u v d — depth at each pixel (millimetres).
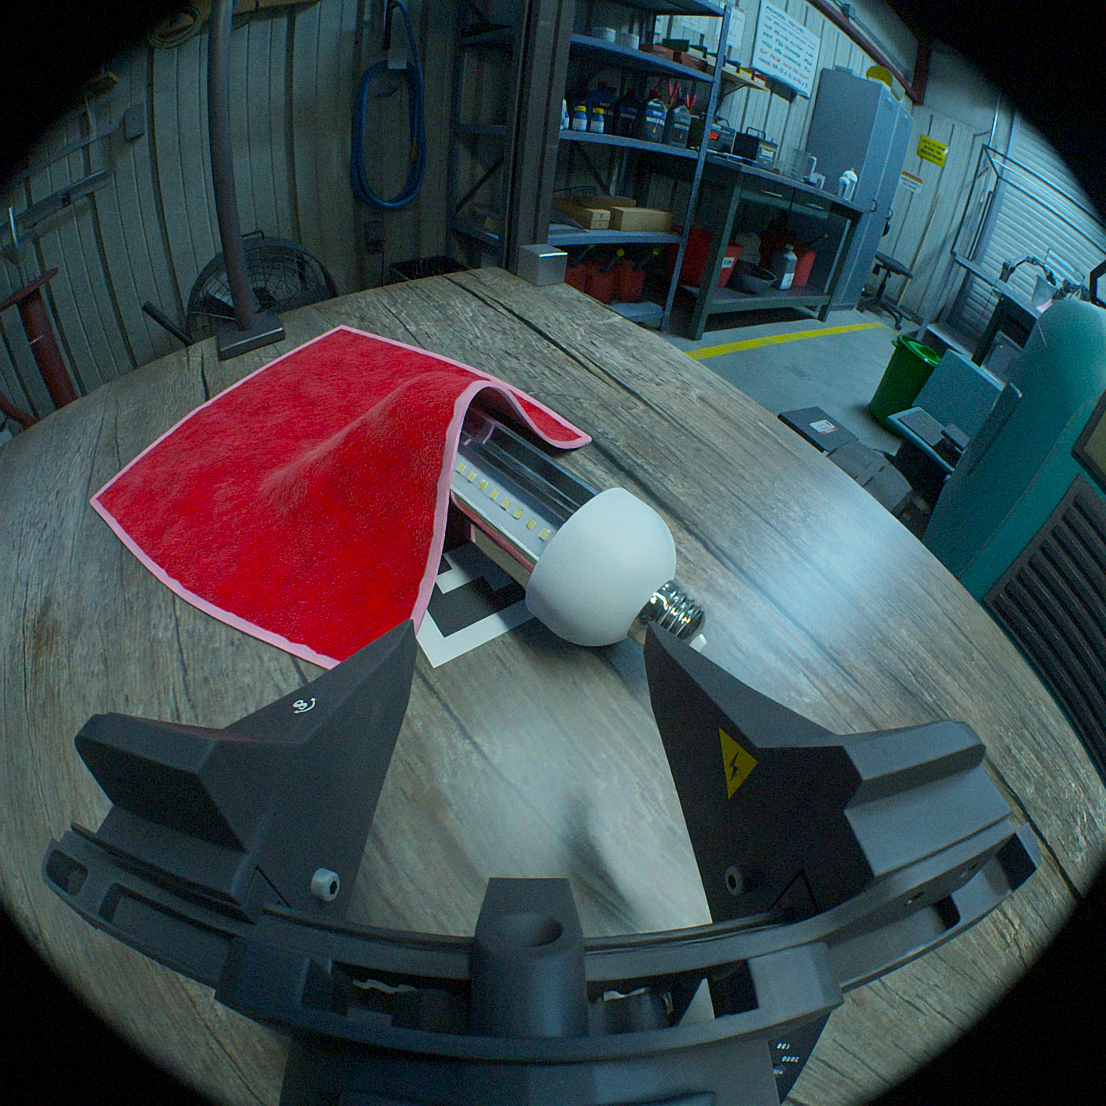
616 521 165
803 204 1745
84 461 249
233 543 216
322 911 67
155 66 537
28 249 658
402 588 201
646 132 1327
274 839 57
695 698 92
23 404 956
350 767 84
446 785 159
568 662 197
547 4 246
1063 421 221
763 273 2220
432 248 1649
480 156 1447
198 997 85
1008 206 1940
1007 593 298
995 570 308
